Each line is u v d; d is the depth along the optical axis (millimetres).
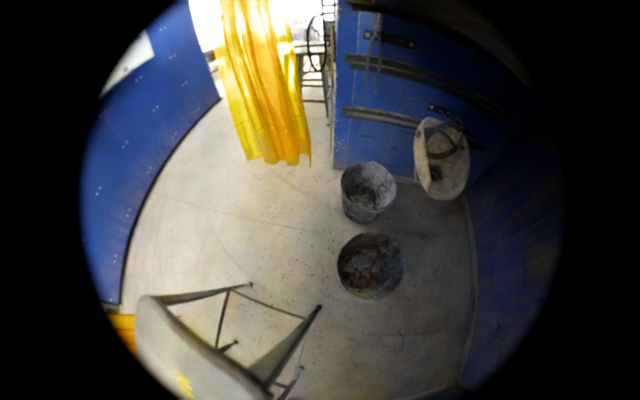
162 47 459
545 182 201
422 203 873
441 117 518
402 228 803
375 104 566
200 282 648
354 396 350
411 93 476
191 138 1313
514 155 402
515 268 324
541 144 198
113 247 465
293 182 960
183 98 1104
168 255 702
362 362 468
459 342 423
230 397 64
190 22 532
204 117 1517
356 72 460
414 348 473
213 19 2478
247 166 1039
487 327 334
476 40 147
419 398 252
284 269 714
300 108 1396
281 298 644
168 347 84
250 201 901
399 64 384
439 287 624
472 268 638
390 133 680
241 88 1887
